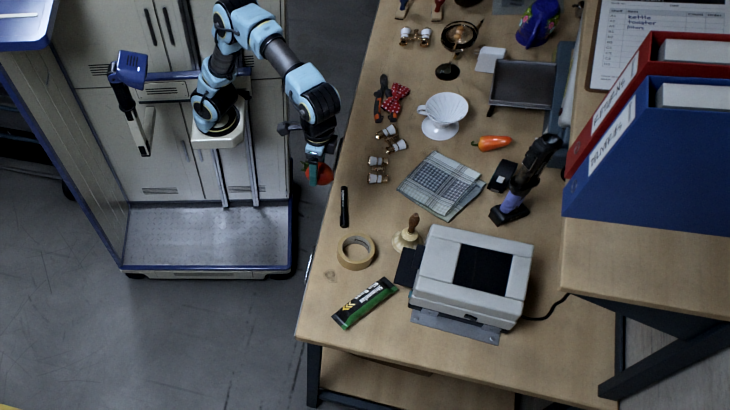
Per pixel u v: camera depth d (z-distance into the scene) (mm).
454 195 1741
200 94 1810
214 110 1818
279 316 2628
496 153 1805
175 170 2528
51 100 1937
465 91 1920
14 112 2854
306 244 2765
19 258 2975
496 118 1858
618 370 1471
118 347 2680
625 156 964
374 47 2059
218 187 2620
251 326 2627
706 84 888
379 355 1591
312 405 2391
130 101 1747
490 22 2025
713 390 1140
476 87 1920
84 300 2813
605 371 1495
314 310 1671
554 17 1862
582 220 1125
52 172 3187
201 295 2731
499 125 1846
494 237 1544
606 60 1264
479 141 1793
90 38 1913
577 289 1072
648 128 905
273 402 2465
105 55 1972
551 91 1790
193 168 2506
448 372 1548
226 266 2598
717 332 1071
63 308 2811
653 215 1070
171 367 2599
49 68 1919
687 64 896
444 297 1501
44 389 2646
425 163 1800
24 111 1753
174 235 2708
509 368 1528
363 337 1616
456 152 1827
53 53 1956
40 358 2715
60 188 3131
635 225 1105
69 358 2693
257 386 2505
